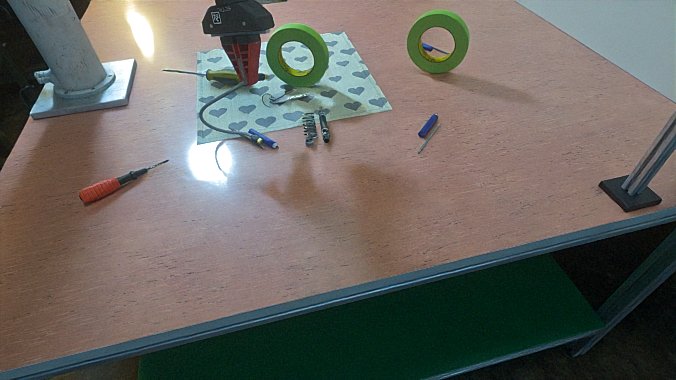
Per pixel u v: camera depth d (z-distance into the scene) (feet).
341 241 1.829
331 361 3.125
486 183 2.063
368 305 3.454
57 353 1.500
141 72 3.036
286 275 1.709
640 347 3.861
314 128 2.453
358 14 3.683
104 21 3.772
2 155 6.260
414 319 3.348
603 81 2.721
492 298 3.461
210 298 1.643
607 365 3.753
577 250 4.683
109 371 3.872
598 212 1.899
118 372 3.862
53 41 2.459
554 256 4.635
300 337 3.271
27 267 1.786
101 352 1.538
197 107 2.658
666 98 2.552
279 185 2.105
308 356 3.158
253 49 2.056
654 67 2.596
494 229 1.848
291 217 1.943
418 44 2.772
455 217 1.907
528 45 3.132
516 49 3.092
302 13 3.745
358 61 3.030
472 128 2.398
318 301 1.684
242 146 2.351
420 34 2.716
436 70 2.852
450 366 3.067
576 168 2.120
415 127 2.425
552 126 2.385
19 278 1.745
